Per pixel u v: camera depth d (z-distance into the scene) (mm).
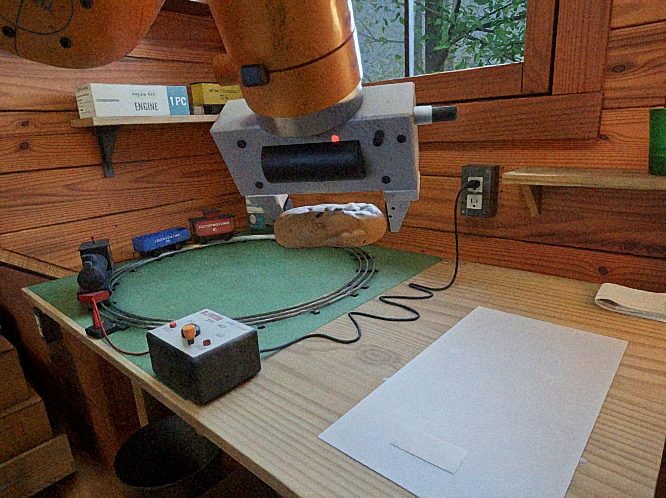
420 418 505
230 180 1457
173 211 1318
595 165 835
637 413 495
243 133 282
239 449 473
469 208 977
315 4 205
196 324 593
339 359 644
